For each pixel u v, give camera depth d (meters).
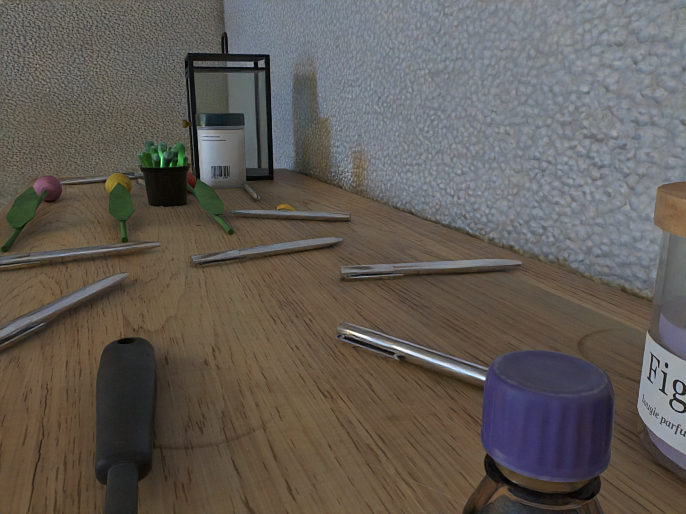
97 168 1.730
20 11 1.579
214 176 0.933
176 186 0.770
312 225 0.651
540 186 0.510
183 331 0.350
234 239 0.586
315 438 0.238
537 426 0.104
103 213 0.727
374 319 0.368
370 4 0.797
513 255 0.520
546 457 0.105
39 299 0.409
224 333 0.347
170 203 0.773
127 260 0.509
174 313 0.380
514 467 0.108
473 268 0.464
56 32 1.618
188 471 0.217
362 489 0.207
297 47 1.115
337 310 0.384
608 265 0.447
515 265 0.471
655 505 0.198
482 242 0.568
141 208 0.761
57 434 0.242
